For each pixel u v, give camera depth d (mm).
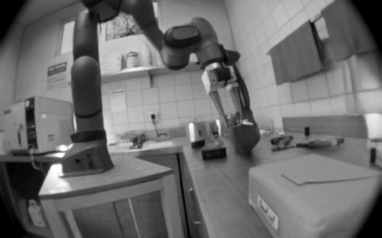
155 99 1659
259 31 1154
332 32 433
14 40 1368
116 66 1471
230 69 520
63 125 1368
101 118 582
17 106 958
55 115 1251
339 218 77
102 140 572
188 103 1678
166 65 616
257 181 200
